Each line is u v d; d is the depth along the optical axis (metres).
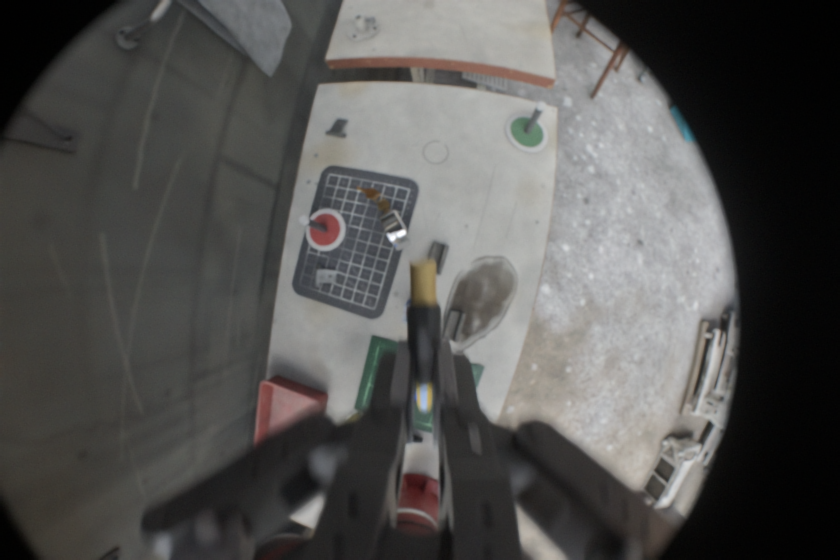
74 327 0.248
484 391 0.522
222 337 0.536
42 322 0.206
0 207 0.130
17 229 0.156
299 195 0.591
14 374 0.174
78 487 0.252
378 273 0.558
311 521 0.709
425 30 0.440
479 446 0.058
